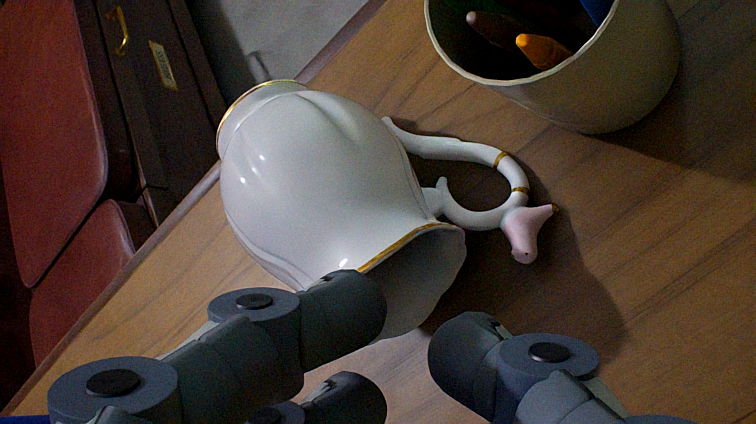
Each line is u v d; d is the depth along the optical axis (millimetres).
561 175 253
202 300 381
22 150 1272
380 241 226
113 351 437
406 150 280
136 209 1040
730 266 210
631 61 194
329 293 120
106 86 1157
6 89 1379
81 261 1057
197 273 387
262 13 1563
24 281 1204
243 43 1593
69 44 1203
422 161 296
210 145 1346
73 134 1131
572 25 236
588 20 250
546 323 250
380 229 229
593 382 107
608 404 101
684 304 218
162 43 1454
